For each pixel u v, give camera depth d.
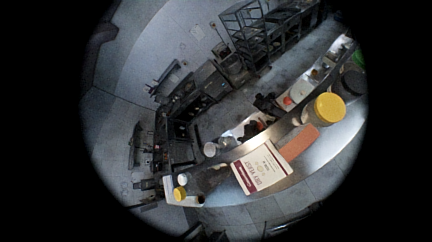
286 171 0.168
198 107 2.333
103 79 0.995
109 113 1.084
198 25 1.329
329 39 1.171
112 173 0.604
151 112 2.191
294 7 1.155
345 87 0.109
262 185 0.181
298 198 0.623
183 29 1.276
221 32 1.595
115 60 0.973
